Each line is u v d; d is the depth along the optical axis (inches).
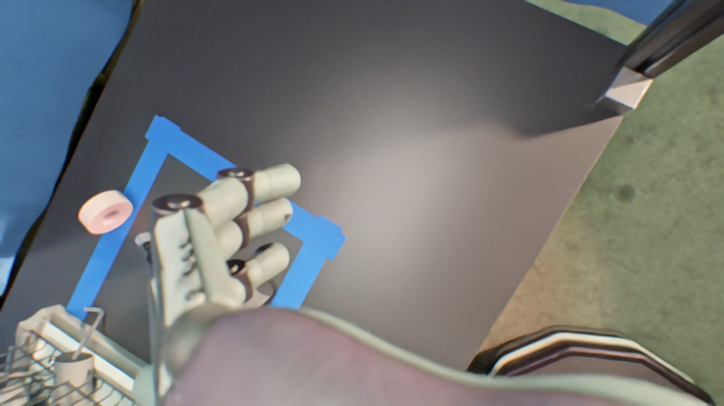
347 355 2.54
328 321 2.81
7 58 22.32
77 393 24.22
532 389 2.23
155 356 4.11
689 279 44.59
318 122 23.66
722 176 44.00
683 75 44.98
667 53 16.41
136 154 26.51
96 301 27.09
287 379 2.45
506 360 42.39
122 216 25.96
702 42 14.44
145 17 26.50
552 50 20.82
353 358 2.52
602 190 46.72
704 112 44.47
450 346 21.79
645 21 19.51
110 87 27.06
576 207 47.32
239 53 24.89
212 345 2.77
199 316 3.10
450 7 22.02
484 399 2.24
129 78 26.72
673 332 44.87
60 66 24.96
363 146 23.03
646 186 45.69
